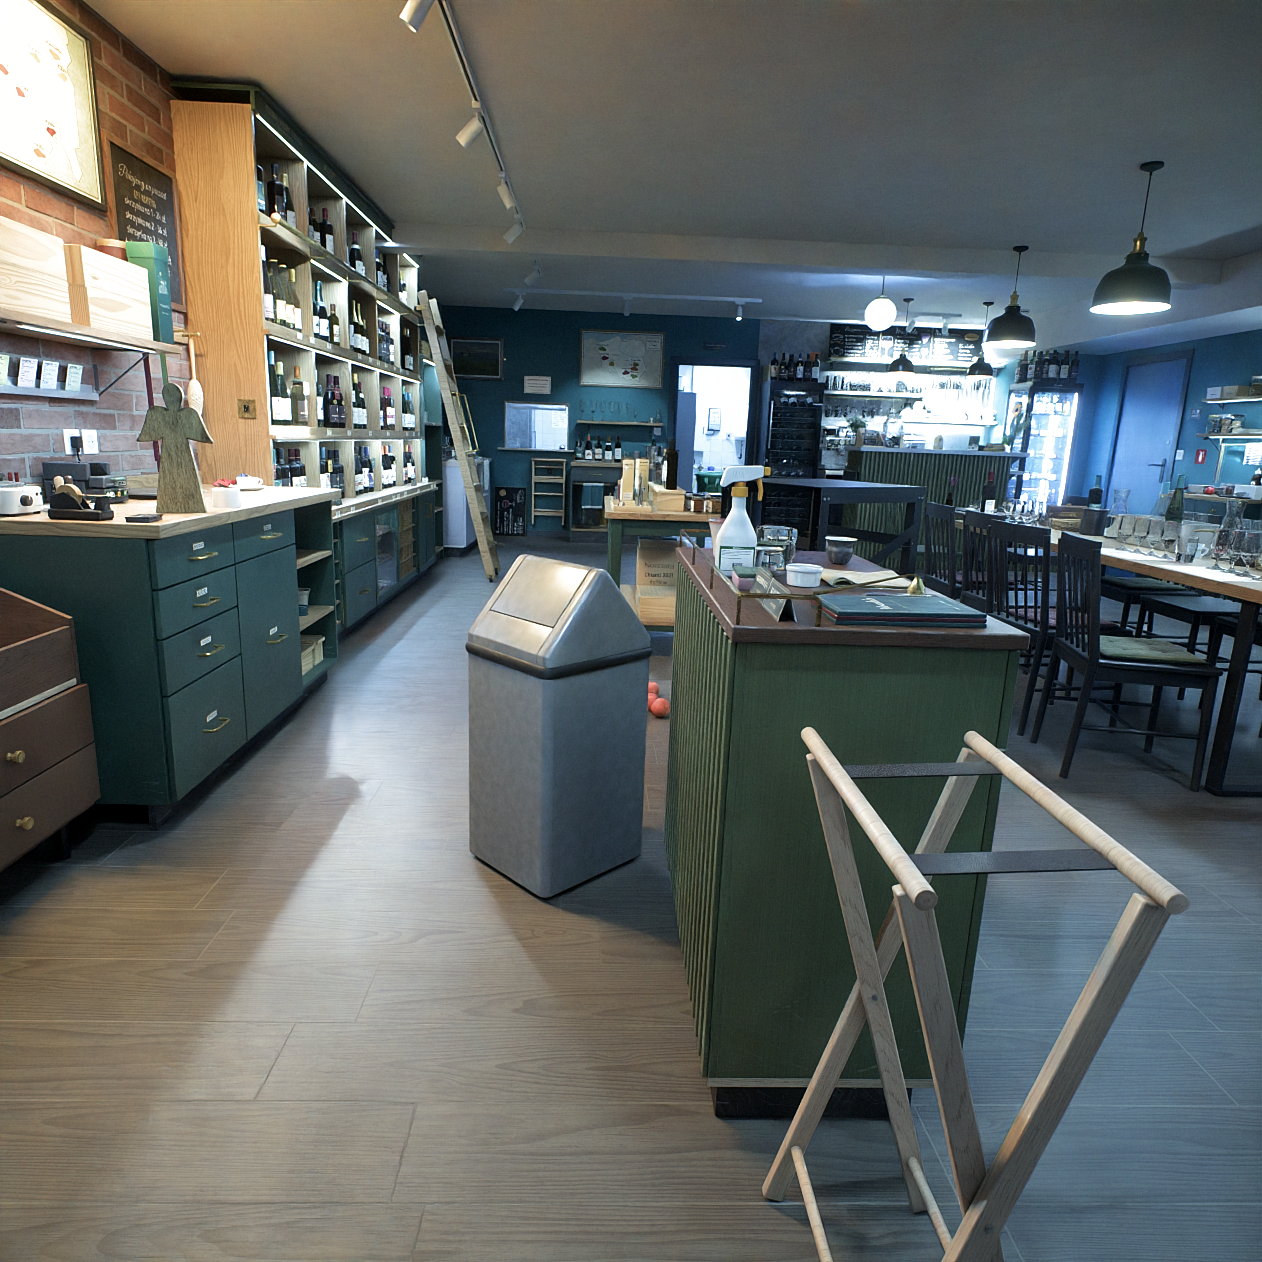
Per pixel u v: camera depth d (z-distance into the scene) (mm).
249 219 3493
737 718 1276
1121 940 782
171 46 3129
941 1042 820
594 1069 1561
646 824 2563
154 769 2350
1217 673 2869
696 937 1547
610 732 2159
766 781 1301
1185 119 3455
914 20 2740
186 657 2415
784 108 3494
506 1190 1304
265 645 2994
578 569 2086
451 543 7879
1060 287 7005
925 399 9627
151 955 1846
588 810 2154
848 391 9367
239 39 3052
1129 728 3013
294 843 2366
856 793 943
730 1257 1210
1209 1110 1517
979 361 7925
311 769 2883
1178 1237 1267
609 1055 1597
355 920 2006
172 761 2360
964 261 5794
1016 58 2977
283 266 3944
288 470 4043
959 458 8015
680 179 4493
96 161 2885
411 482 6285
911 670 1268
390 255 5883
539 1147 1385
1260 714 3915
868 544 8174
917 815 1323
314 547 3783
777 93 3348
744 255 5738
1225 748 2894
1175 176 4155
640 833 2324
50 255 2337
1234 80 3086
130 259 2877
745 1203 1297
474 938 1952
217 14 2872
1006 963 1931
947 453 7956
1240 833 2653
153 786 2361
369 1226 1237
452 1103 1469
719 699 1349
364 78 3350
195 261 3522
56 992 1716
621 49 3020
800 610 1367
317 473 4351
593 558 8193
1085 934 2060
